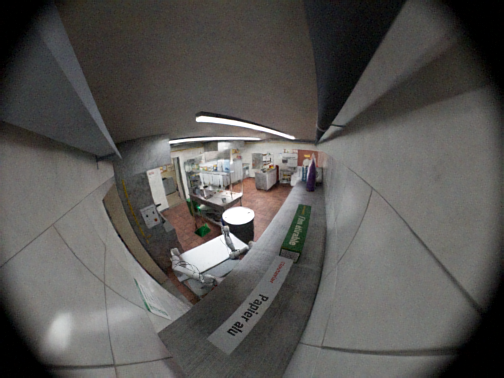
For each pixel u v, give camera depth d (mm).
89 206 133
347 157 280
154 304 198
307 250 378
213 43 146
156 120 747
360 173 175
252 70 340
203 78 362
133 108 352
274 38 129
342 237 216
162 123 902
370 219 104
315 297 178
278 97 663
